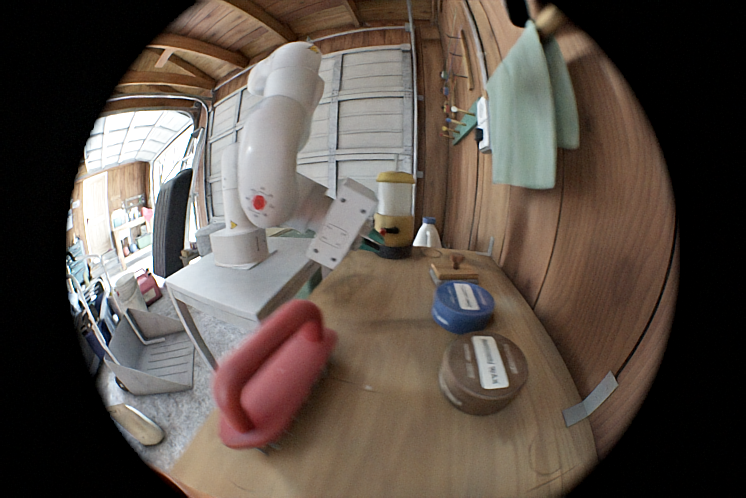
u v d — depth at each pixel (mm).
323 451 96
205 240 1309
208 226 1429
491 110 261
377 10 771
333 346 178
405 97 1137
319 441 105
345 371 183
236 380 80
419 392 158
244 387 82
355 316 274
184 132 1656
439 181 1381
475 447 90
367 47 990
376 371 185
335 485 67
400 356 205
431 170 1365
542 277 250
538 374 143
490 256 517
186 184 1402
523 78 123
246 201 191
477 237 654
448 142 1272
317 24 927
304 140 229
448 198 1322
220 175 1697
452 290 272
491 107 257
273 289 305
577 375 108
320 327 176
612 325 77
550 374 136
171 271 1310
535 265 277
